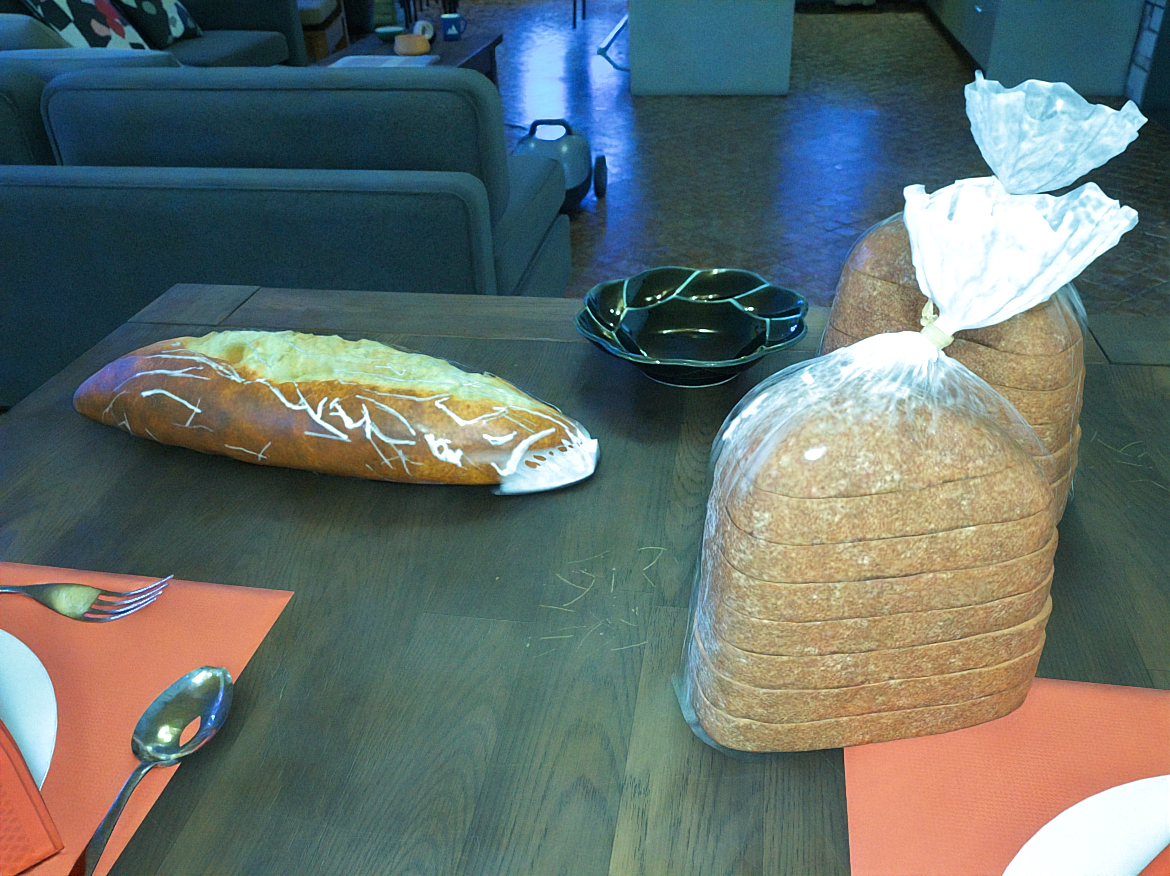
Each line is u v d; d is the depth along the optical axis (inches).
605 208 135.43
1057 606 19.78
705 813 15.88
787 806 15.94
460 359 30.22
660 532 22.34
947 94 185.81
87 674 19.07
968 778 16.27
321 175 71.30
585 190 132.07
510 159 98.96
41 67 82.19
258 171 72.77
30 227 74.71
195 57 155.32
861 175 144.21
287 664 19.13
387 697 18.29
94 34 144.83
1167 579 20.36
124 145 76.62
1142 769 16.31
